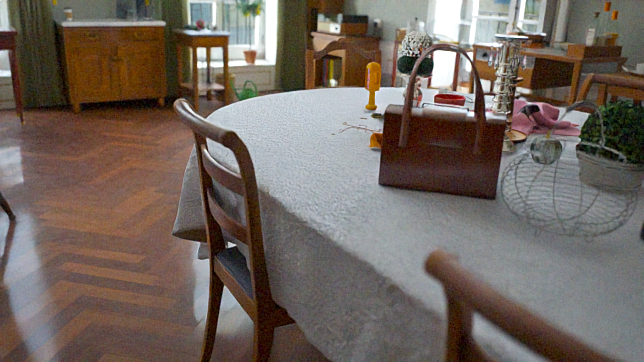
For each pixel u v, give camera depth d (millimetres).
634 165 1265
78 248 2543
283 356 1866
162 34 5237
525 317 523
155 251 2548
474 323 767
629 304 834
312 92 2380
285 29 6323
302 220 1105
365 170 1400
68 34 4809
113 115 5037
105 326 1981
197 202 1735
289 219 1159
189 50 5781
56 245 2561
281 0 6156
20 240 2593
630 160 1282
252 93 5551
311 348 1914
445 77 5277
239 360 1836
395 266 916
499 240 1035
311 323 1135
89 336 1921
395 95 2409
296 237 1149
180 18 5657
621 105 1288
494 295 559
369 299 950
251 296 1352
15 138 4207
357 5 6089
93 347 1864
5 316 2009
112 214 2926
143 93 5308
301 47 6471
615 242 1048
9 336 1898
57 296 2152
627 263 965
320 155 1507
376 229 1052
